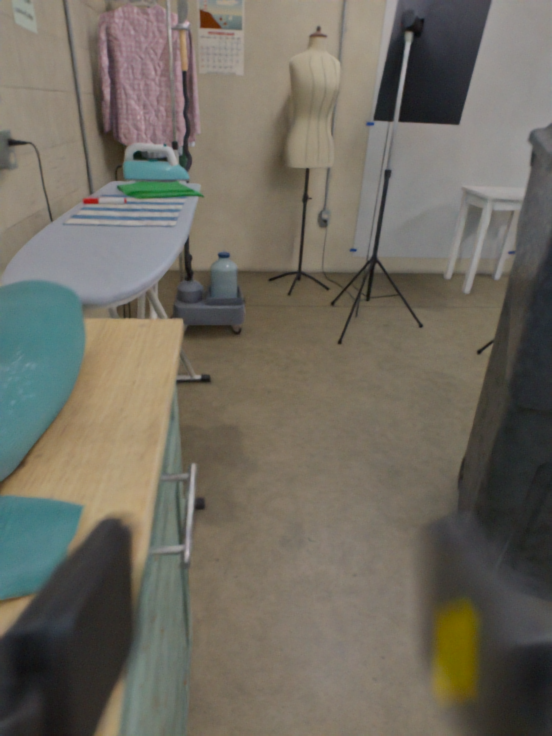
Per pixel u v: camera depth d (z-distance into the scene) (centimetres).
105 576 8.5
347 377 239.4
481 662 7.4
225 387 226.9
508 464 110.4
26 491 40.2
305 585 134.2
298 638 120.8
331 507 160.9
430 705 108.1
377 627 124.1
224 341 270.9
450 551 8.7
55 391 46.8
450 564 8.7
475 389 233.3
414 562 142.4
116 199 152.5
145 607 47.3
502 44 319.4
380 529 153.2
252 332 283.0
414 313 294.2
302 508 160.0
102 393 54.0
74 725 7.2
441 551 9.2
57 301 54.4
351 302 332.9
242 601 129.3
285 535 149.7
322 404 216.7
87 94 245.5
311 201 362.7
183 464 177.5
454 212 374.3
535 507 114.9
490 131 346.3
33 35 175.4
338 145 344.2
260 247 377.8
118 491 40.6
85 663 7.6
